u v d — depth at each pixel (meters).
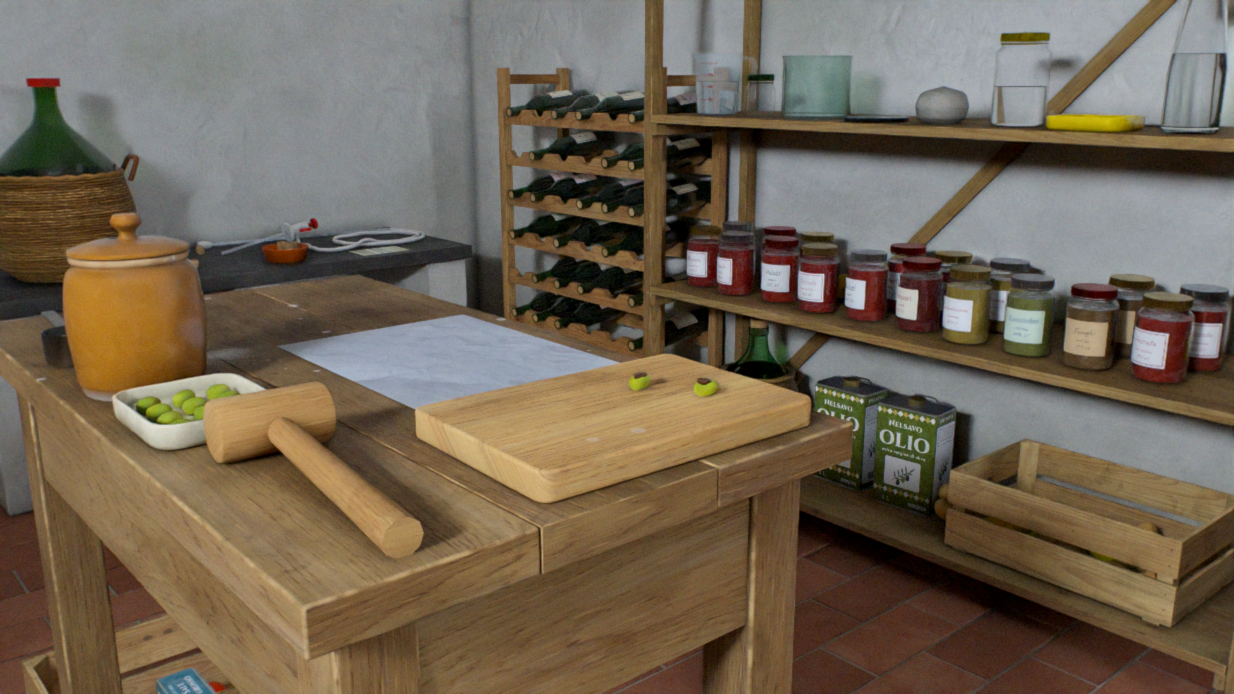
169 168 3.295
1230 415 1.720
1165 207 2.131
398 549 0.654
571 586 0.778
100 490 1.059
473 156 4.000
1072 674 1.991
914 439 2.372
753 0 2.796
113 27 3.119
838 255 2.768
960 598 2.270
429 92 3.829
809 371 2.908
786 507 0.919
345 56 3.597
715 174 2.971
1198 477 2.170
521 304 3.913
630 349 3.028
